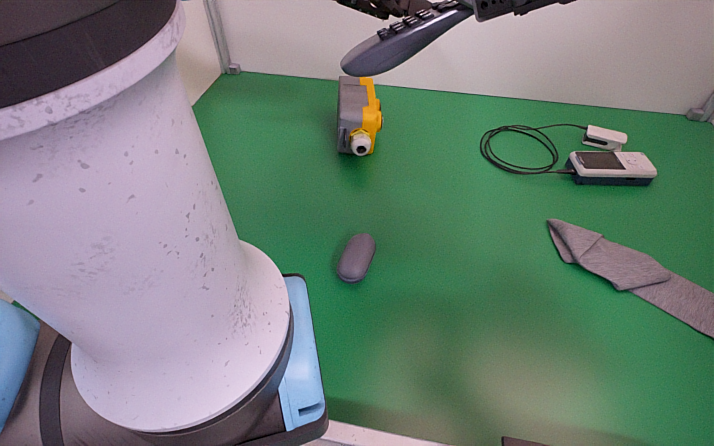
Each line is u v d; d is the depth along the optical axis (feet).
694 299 1.573
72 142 0.222
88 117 0.215
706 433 1.245
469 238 1.801
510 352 1.426
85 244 0.272
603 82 2.481
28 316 0.650
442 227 1.847
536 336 1.470
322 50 2.680
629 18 2.205
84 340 0.370
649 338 1.467
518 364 1.396
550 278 1.651
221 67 2.850
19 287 0.293
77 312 0.324
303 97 2.658
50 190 0.234
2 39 0.167
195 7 2.460
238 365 0.487
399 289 1.609
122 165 0.257
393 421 1.265
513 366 1.391
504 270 1.678
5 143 0.193
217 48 2.747
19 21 0.168
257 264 0.567
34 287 0.292
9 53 0.172
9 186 0.222
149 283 0.331
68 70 0.192
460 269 1.680
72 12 0.182
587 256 1.677
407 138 2.338
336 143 2.300
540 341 1.456
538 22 2.307
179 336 0.404
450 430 1.247
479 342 1.452
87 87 0.201
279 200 1.967
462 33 2.430
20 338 0.584
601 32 2.282
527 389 1.336
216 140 2.314
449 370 1.380
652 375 1.371
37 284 0.288
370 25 2.500
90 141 0.231
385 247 1.761
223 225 0.402
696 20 2.153
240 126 2.415
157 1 0.230
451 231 1.830
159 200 0.295
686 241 1.795
